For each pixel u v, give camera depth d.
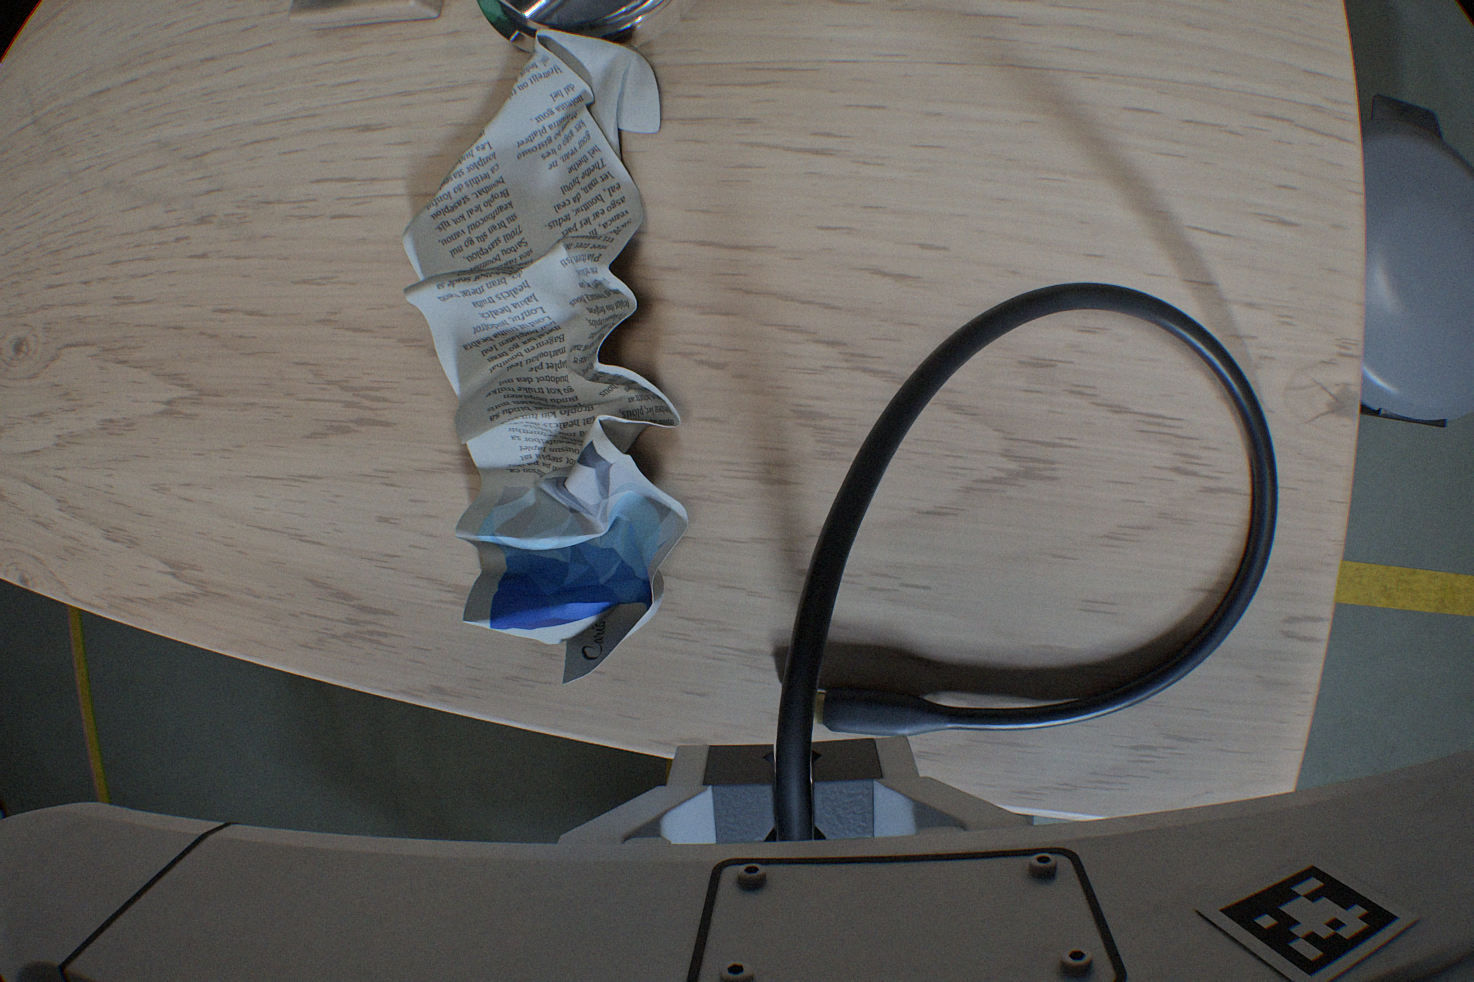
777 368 0.211
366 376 0.243
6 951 0.059
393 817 1.404
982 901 0.079
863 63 0.195
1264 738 0.191
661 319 0.217
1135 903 0.076
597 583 0.225
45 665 1.677
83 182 0.272
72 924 0.069
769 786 0.127
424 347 0.236
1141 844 0.085
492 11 0.205
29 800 1.822
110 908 0.074
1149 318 0.170
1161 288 0.185
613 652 0.233
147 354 0.268
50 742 1.723
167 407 0.268
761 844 0.094
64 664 1.646
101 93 0.266
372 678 0.256
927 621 0.210
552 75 0.206
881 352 0.204
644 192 0.214
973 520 0.204
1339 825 0.081
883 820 0.125
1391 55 0.847
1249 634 0.190
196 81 0.250
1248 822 0.086
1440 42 0.813
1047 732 0.206
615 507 0.216
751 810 0.128
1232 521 0.188
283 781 1.468
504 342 0.222
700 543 0.222
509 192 0.221
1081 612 0.200
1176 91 0.177
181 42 0.251
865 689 0.216
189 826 0.094
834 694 0.211
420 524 0.244
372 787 1.407
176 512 0.272
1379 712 0.974
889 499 0.208
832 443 0.210
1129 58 0.179
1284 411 0.181
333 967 0.071
